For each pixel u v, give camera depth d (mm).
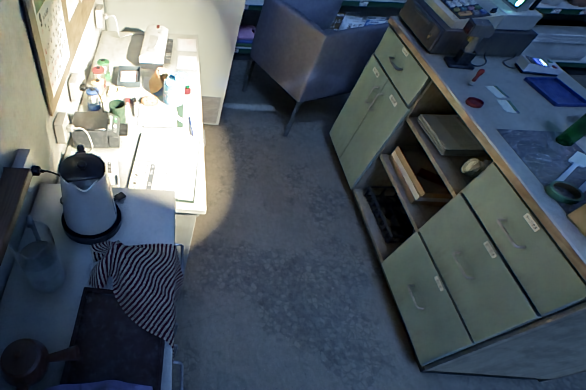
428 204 1731
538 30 3053
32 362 724
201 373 1621
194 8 2063
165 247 989
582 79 3153
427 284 1540
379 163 2015
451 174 1518
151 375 785
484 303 1272
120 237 1013
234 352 1680
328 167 2443
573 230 1045
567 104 1410
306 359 1664
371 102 2037
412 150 1877
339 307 1823
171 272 936
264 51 2552
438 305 1474
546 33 3066
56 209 1073
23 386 724
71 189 854
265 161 2473
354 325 1766
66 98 1404
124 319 862
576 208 1095
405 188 1784
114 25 2193
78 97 1440
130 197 1105
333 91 2402
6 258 925
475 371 1510
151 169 1352
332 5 2509
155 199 1101
